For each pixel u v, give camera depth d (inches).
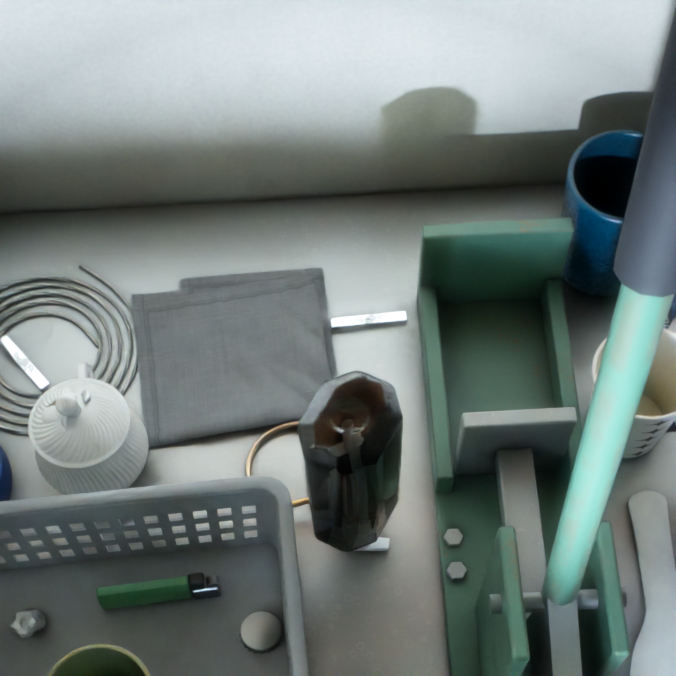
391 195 35.24
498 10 29.03
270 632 29.93
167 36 29.26
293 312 33.61
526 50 30.34
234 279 34.17
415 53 30.24
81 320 33.86
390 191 35.50
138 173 34.11
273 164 34.05
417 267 34.30
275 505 28.66
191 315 33.65
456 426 32.05
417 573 30.87
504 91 31.72
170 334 33.47
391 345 33.37
